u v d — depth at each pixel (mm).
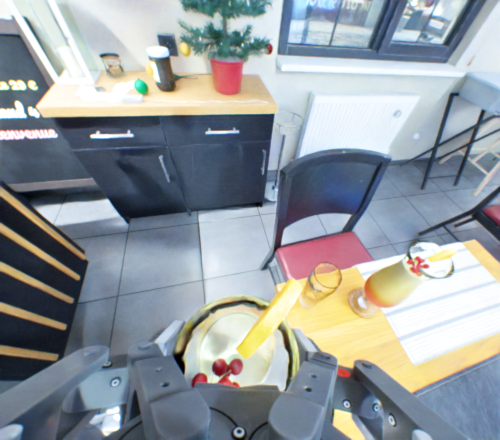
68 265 1085
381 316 504
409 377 434
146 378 65
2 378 708
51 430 63
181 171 1227
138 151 1072
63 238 1062
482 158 2555
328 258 922
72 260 1120
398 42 1371
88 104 861
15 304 787
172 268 1311
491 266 629
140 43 1040
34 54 936
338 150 748
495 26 1390
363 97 1452
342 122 1570
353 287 543
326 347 452
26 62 951
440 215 1857
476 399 418
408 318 505
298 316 485
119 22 968
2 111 1039
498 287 584
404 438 68
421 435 60
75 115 865
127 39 1018
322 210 947
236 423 59
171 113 947
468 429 389
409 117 1808
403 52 1408
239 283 1296
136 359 84
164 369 71
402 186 2056
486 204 1256
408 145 2078
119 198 1270
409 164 2309
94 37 986
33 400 58
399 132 1915
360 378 93
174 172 1221
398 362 448
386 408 77
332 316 493
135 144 1040
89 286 1196
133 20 974
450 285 572
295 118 1557
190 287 1250
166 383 64
